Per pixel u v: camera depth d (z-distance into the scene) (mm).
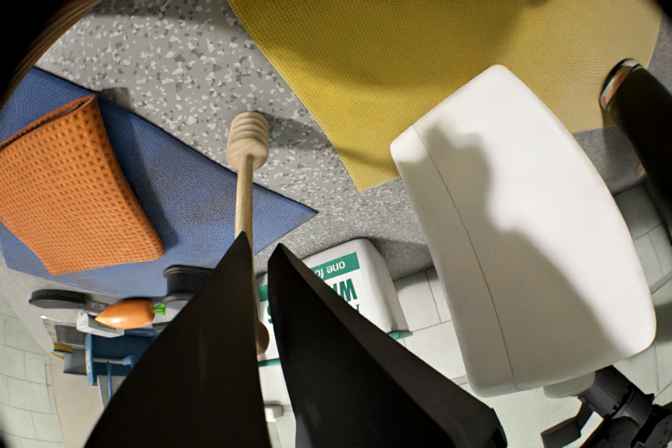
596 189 56
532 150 74
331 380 53
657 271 230
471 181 95
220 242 196
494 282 86
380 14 63
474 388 88
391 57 85
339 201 190
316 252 268
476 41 76
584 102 105
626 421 108
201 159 111
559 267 68
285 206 176
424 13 63
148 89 61
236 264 51
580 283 61
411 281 450
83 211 82
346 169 157
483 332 87
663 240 227
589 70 75
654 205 249
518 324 77
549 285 70
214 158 115
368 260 243
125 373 418
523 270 78
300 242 238
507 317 81
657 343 205
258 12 51
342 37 72
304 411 59
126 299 244
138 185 104
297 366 62
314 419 55
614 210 52
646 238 254
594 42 53
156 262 190
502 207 85
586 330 58
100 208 89
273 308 74
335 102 104
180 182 119
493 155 87
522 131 76
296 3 52
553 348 66
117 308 217
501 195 85
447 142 103
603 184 55
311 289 61
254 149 93
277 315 72
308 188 166
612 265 52
